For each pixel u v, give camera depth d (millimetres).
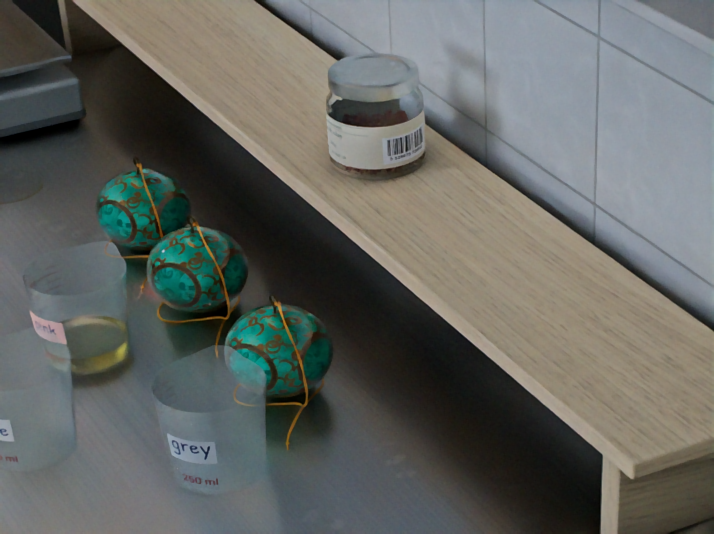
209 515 1316
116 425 1412
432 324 1506
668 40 1275
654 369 1271
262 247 1621
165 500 1333
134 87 1902
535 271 1385
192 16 1808
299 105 1635
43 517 1324
